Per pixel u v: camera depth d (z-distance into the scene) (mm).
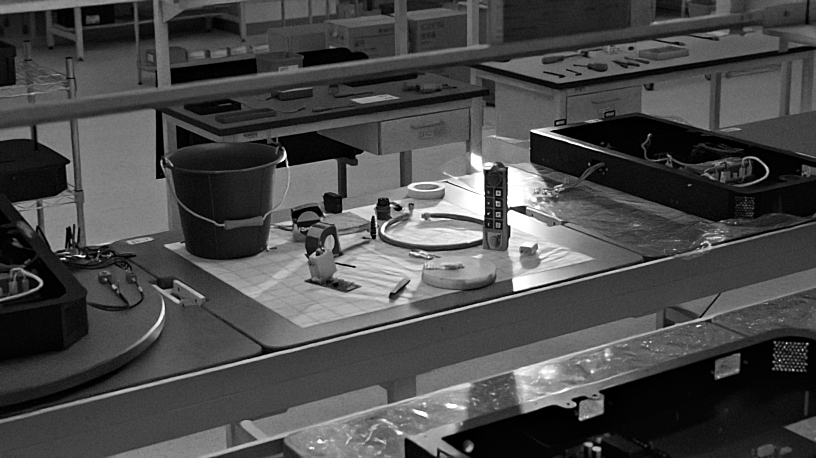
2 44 4927
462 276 3584
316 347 3254
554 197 4352
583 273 3678
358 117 5629
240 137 5368
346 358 3304
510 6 2560
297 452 2717
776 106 9424
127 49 11819
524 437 2591
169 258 3844
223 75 6026
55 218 7214
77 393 2997
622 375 2766
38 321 3070
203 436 4774
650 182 4269
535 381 3022
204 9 12484
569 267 3725
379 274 3691
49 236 6926
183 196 3798
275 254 3861
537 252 3845
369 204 4309
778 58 6825
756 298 5960
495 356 5401
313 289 3589
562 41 2626
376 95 5809
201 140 6072
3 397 2899
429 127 5827
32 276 3286
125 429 3035
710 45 6904
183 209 3819
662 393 2846
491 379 3036
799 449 2451
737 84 10117
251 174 3757
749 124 5229
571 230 4031
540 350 5451
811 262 4108
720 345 2905
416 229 4058
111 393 3010
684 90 9949
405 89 5878
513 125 6521
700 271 3872
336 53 6461
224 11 12598
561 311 3632
